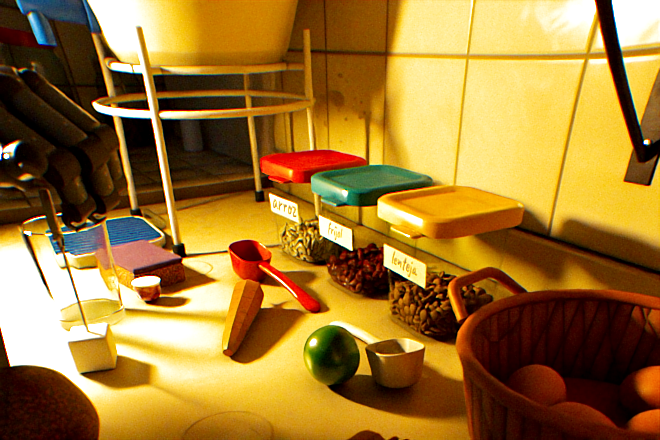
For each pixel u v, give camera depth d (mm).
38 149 316
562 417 282
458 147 631
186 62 631
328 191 552
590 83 481
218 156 1199
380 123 734
